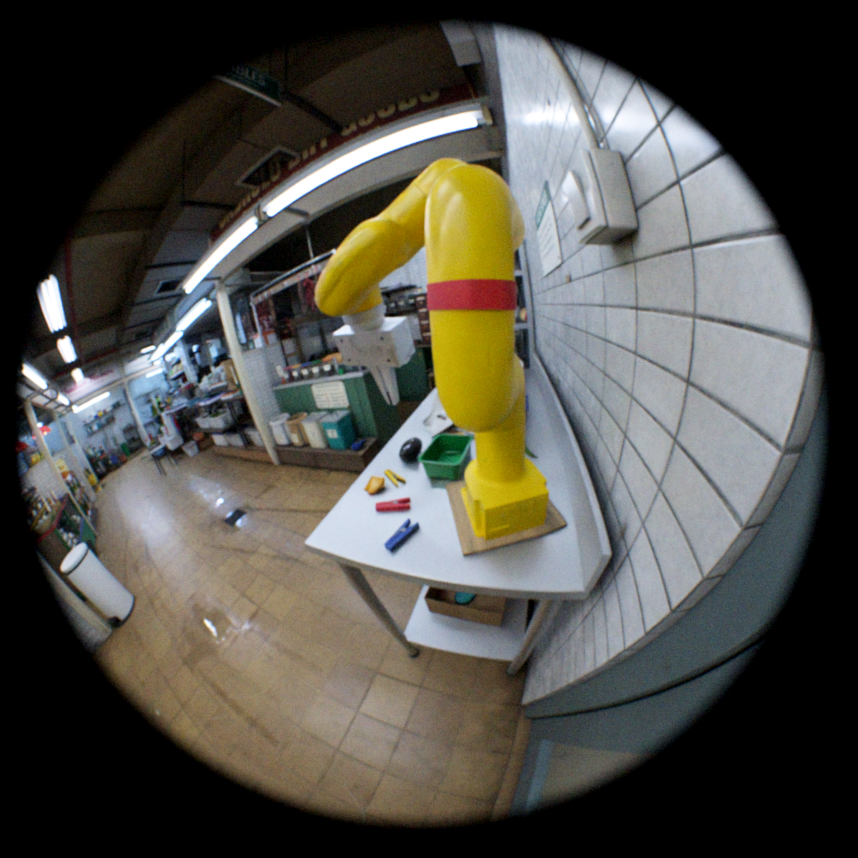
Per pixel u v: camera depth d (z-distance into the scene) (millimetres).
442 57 365
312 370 2364
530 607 887
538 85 144
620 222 138
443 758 358
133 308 1838
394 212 256
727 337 72
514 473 363
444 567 345
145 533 1523
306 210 1232
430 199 163
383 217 264
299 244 3440
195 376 3392
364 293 313
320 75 387
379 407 2346
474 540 372
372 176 1035
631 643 132
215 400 2477
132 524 1647
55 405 1513
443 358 223
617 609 187
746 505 58
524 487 358
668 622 103
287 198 859
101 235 646
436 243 176
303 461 2426
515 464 357
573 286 404
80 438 3138
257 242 1438
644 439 196
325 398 2332
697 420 111
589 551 262
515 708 497
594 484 358
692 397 116
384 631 901
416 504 491
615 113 69
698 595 83
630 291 189
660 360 157
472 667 695
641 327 183
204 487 2324
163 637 650
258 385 2360
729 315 67
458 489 497
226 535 1566
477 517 372
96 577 552
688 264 90
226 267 1632
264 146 775
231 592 1076
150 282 1585
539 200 469
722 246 53
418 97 666
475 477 404
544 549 333
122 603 668
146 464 3520
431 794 222
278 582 1178
